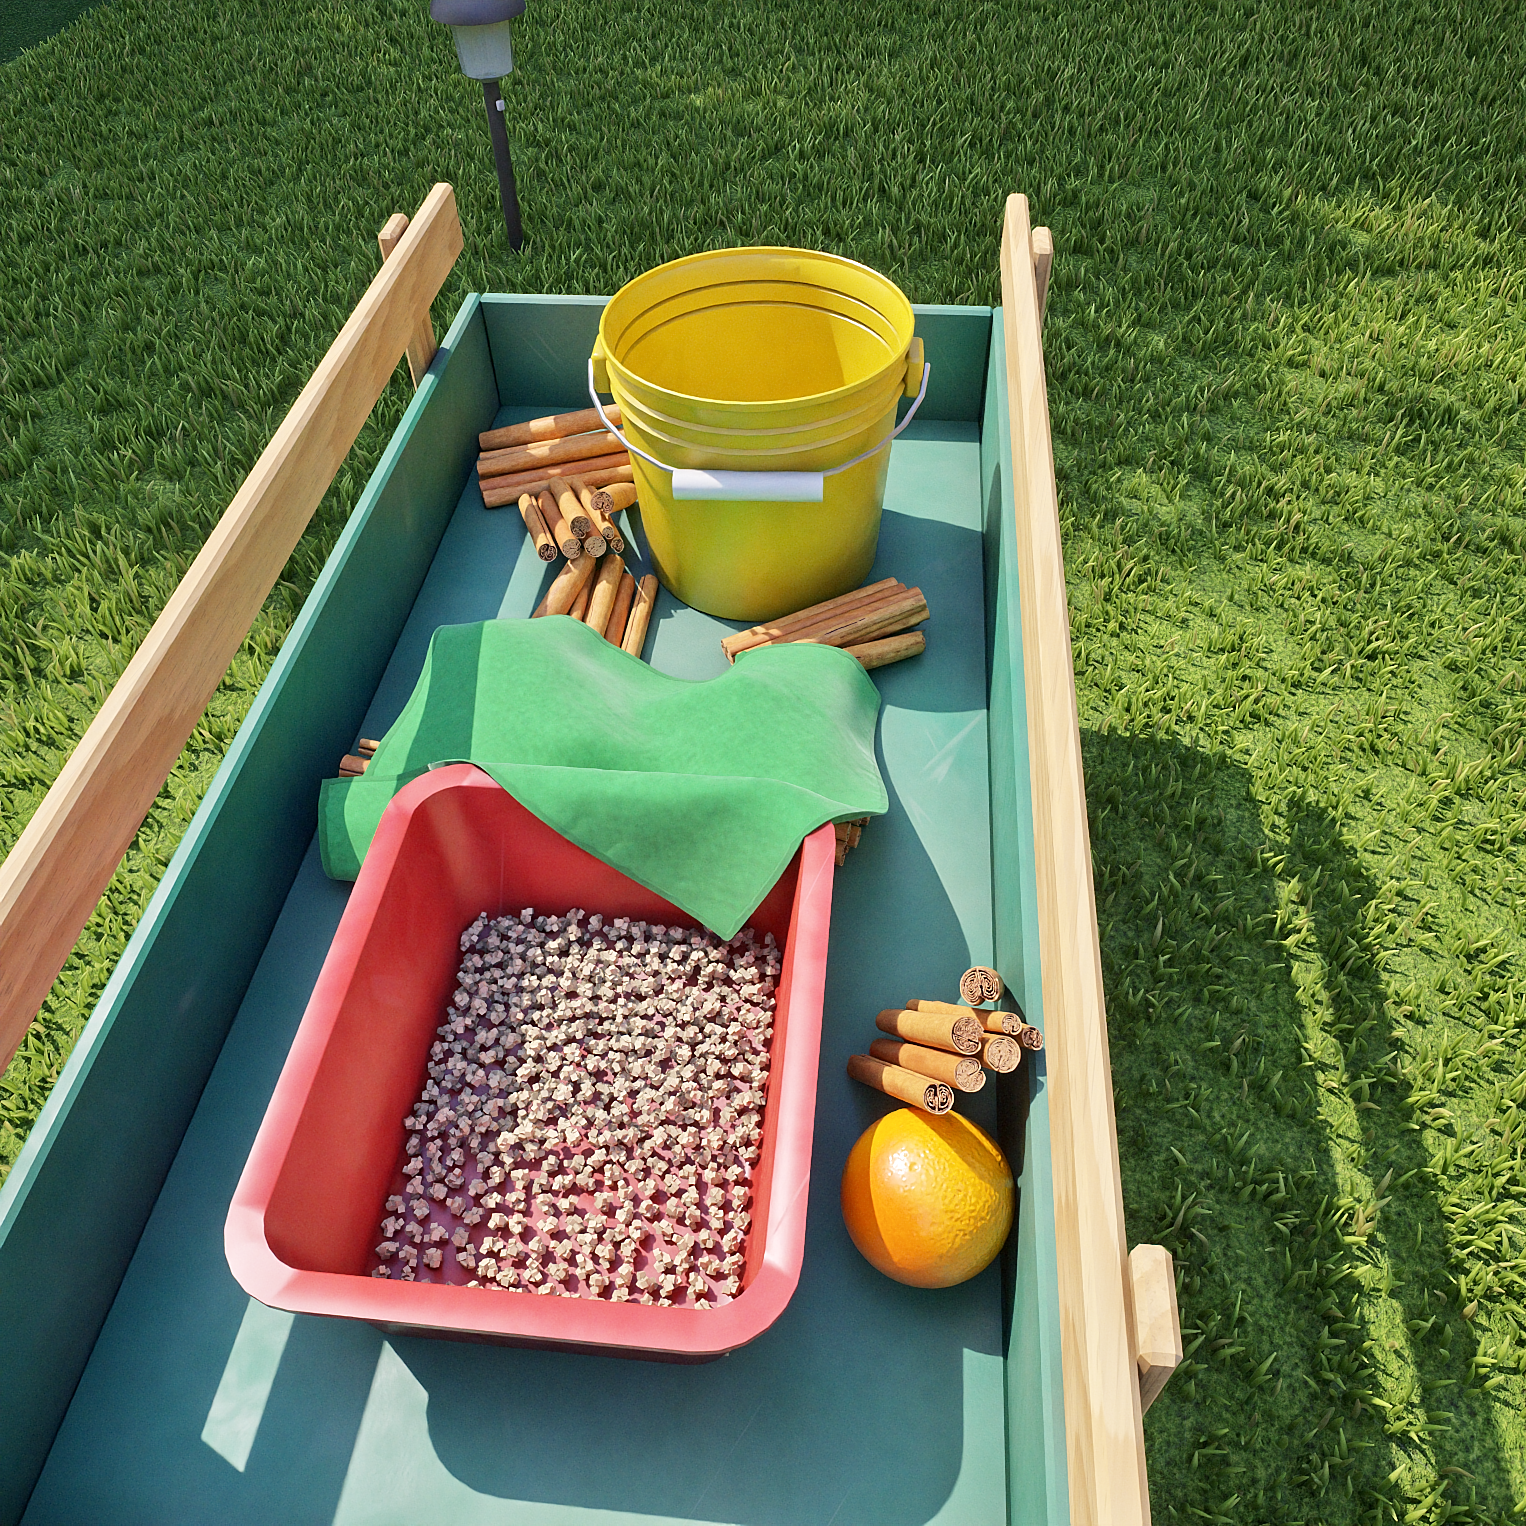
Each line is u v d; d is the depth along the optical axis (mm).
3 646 1252
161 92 2293
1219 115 2130
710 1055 628
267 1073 646
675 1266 572
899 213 1866
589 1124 620
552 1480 516
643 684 814
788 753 709
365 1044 576
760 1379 541
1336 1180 876
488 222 1894
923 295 1735
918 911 705
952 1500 508
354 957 573
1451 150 1969
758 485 762
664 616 878
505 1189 598
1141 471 1417
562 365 1033
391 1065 601
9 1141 919
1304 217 1824
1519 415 1507
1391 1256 840
